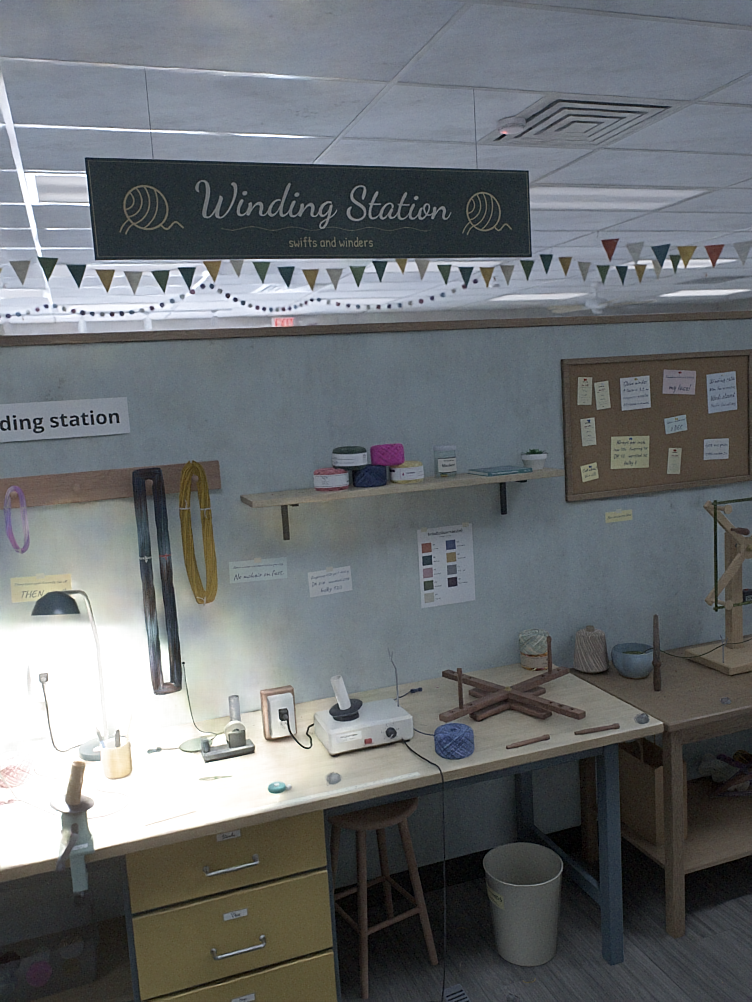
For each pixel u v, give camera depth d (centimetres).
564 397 307.6
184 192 263.5
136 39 237.3
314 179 276.6
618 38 257.6
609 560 323.3
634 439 320.1
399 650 297.7
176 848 213.8
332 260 650.5
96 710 265.1
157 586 267.6
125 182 257.5
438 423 294.0
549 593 315.8
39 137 317.0
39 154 337.8
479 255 298.6
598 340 312.0
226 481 271.5
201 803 219.0
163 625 269.4
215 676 276.7
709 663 309.3
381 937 286.4
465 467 299.2
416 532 295.4
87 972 243.0
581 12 236.9
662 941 275.6
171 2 216.8
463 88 291.5
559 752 240.7
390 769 231.9
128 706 268.3
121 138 324.1
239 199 269.3
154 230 261.7
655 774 288.2
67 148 332.3
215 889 218.3
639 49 267.3
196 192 264.7
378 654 295.2
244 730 246.3
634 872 314.9
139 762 246.6
